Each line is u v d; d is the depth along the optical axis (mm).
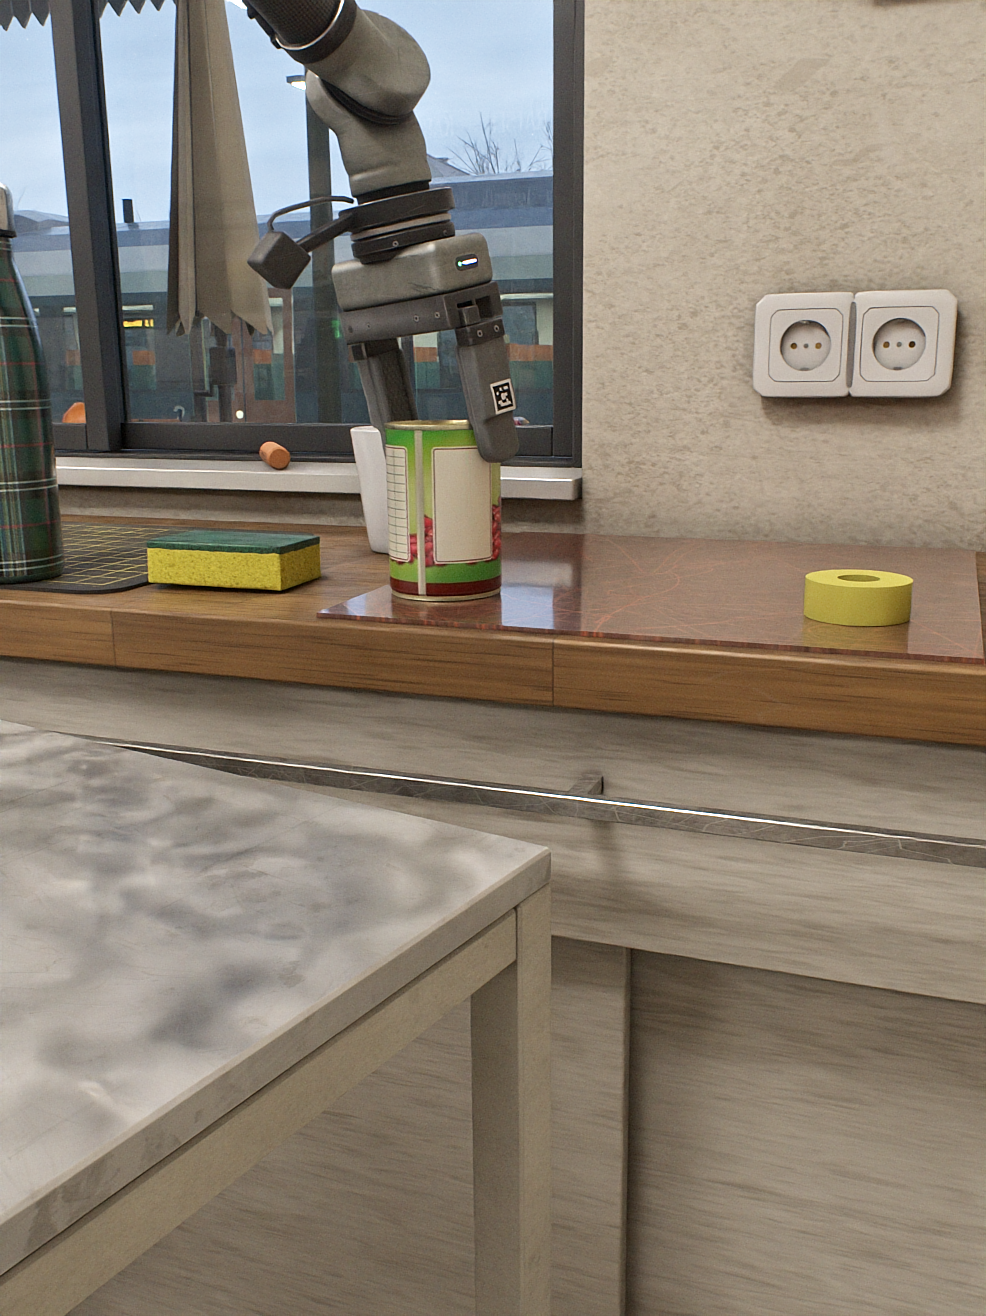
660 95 970
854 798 641
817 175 943
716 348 999
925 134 910
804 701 622
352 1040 403
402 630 695
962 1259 726
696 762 667
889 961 654
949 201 915
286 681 731
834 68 922
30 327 814
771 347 964
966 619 689
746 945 681
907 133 914
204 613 743
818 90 929
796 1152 749
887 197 929
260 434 1313
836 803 645
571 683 665
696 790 671
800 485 1000
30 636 792
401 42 694
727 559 906
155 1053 357
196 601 780
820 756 642
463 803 677
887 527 983
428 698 717
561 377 1183
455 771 721
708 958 691
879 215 934
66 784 588
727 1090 756
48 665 812
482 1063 517
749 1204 768
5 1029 370
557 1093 775
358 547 1004
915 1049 707
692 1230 787
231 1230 903
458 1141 811
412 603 751
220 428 1329
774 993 730
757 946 679
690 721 663
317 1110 391
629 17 965
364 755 741
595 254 1016
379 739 735
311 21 636
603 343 1030
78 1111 329
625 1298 817
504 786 670
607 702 660
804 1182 751
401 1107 821
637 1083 777
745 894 674
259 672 735
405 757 731
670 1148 779
